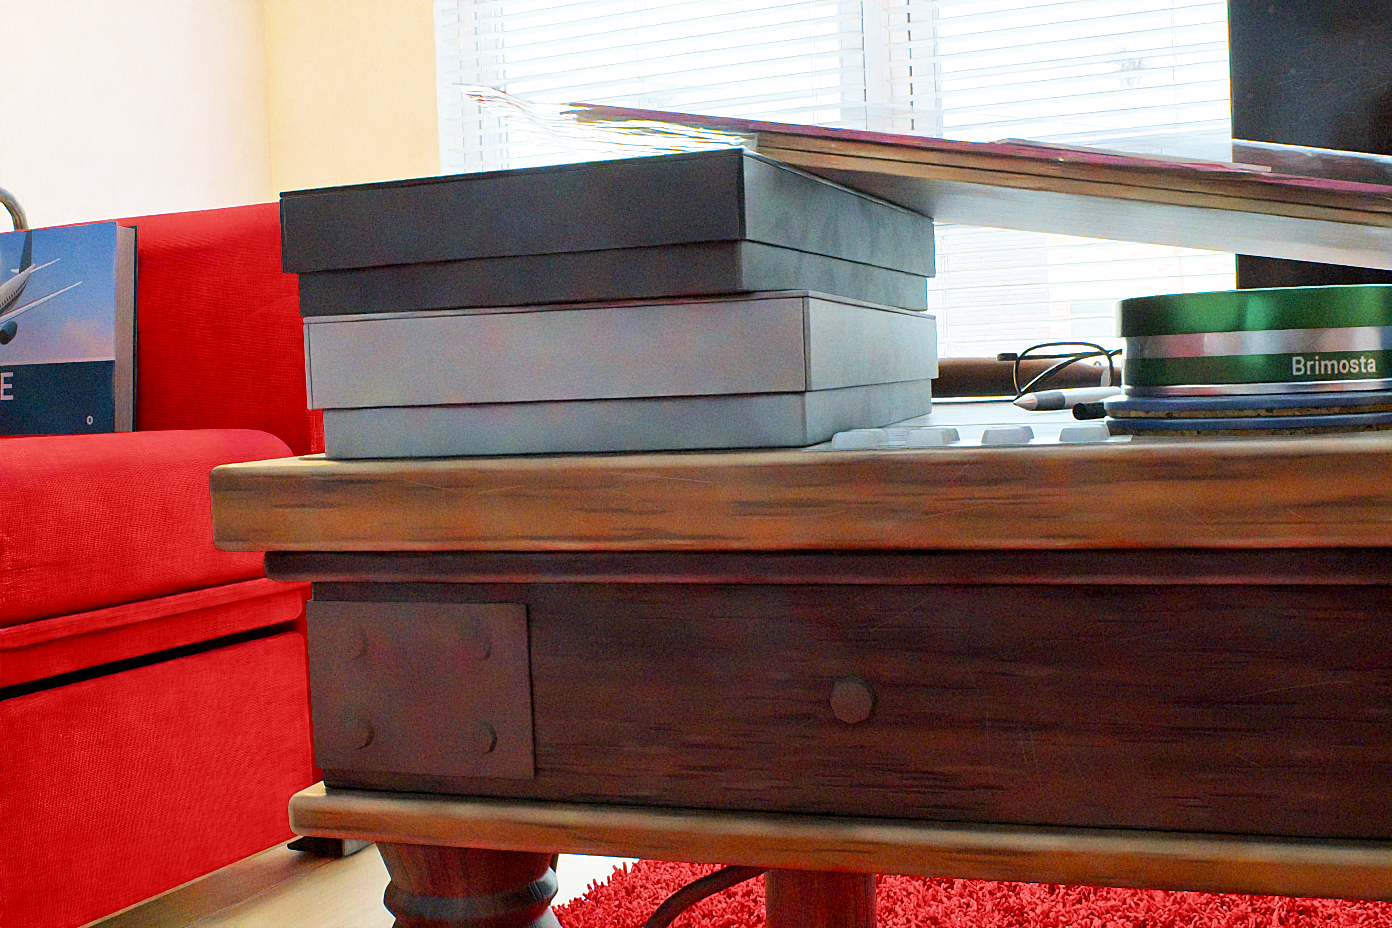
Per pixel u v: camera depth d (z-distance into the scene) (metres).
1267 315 0.464
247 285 1.446
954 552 0.473
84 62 3.994
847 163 0.530
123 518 1.201
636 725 0.522
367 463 0.523
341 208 0.534
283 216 0.543
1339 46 2.723
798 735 0.504
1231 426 0.466
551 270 0.512
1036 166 0.531
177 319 1.475
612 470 0.493
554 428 0.524
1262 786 0.460
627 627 0.521
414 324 0.531
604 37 4.187
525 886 0.570
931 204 0.652
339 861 1.539
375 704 0.551
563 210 0.505
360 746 0.551
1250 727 0.460
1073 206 0.586
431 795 0.548
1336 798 0.453
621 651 0.522
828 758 0.502
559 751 0.532
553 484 0.500
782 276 0.529
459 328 0.527
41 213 3.868
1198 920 1.210
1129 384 0.507
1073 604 0.474
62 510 1.148
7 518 1.103
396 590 0.547
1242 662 0.459
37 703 1.151
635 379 0.512
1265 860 0.452
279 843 1.393
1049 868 0.471
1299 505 0.429
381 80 4.448
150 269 1.497
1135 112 3.608
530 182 0.509
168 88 4.262
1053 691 0.478
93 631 1.205
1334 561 0.438
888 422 0.664
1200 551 0.450
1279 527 0.431
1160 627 0.466
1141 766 0.471
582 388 0.517
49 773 1.158
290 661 1.404
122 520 1.200
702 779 0.516
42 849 1.151
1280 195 0.534
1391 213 0.536
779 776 0.507
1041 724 0.479
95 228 1.481
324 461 0.540
